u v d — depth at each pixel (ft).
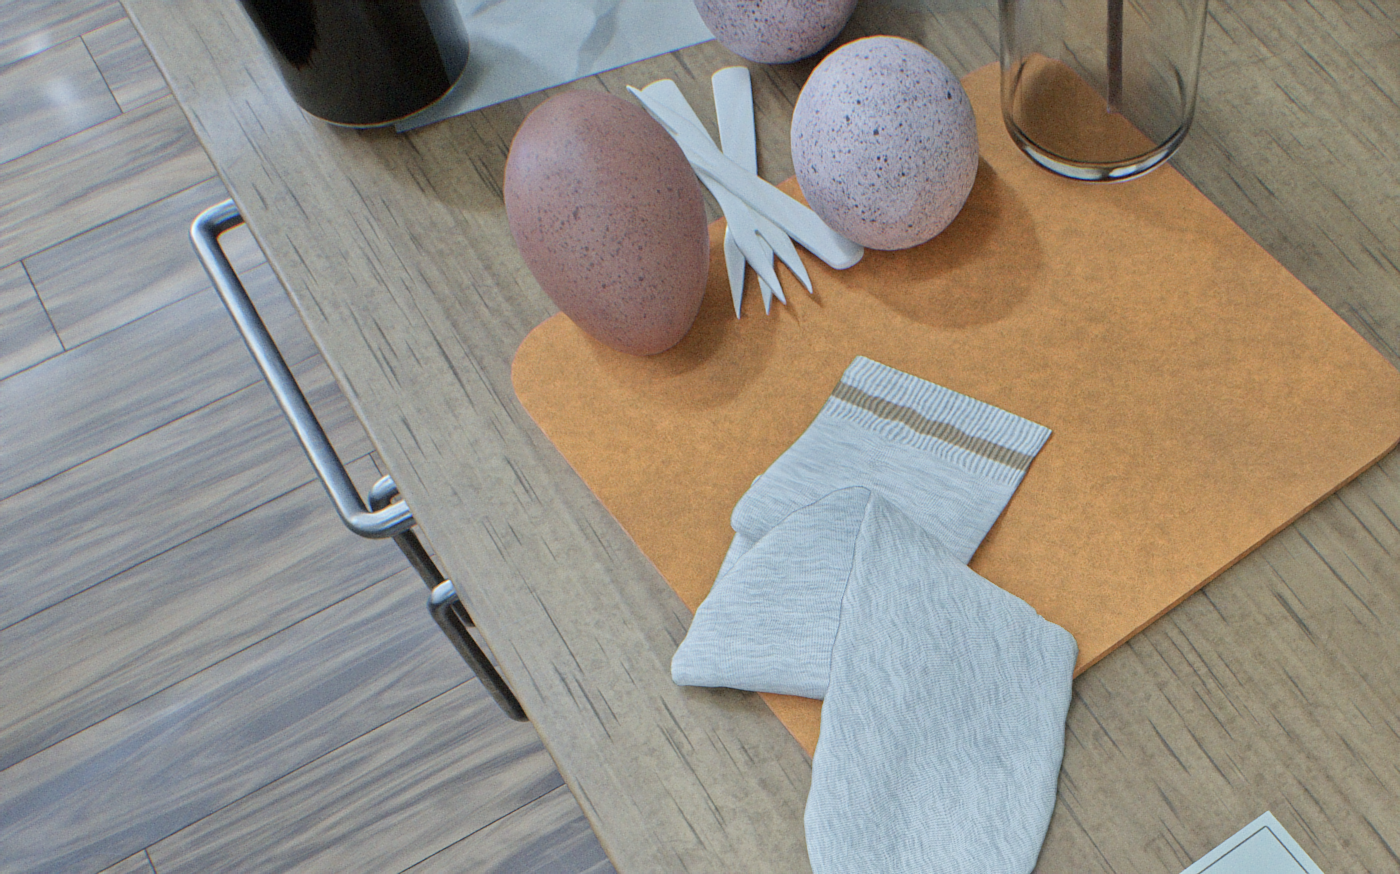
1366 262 1.550
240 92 1.655
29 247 5.194
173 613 4.629
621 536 1.430
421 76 1.575
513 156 1.369
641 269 1.369
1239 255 1.538
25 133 5.398
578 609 1.399
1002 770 1.320
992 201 1.568
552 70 1.662
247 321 1.967
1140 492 1.428
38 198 5.279
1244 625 1.387
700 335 1.504
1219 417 1.461
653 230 1.364
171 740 4.462
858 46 1.397
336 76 1.537
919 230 1.450
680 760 1.339
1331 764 1.332
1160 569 1.395
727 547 1.408
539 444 1.471
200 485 4.810
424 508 1.444
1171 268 1.532
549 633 1.390
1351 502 1.438
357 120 1.589
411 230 1.577
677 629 1.390
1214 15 1.688
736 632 1.331
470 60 1.669
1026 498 1.426
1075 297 1.519
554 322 1.512
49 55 5.545
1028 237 1.549
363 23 1.493
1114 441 1.451
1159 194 1.570
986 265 1.535
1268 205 1.581
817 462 1.410
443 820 4.356
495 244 1.569
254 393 4.948
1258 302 1.514
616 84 1.655
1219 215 1.558
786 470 1.399
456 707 4.497
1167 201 1.566
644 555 1.419
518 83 1.655
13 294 5.115
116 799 4.390
